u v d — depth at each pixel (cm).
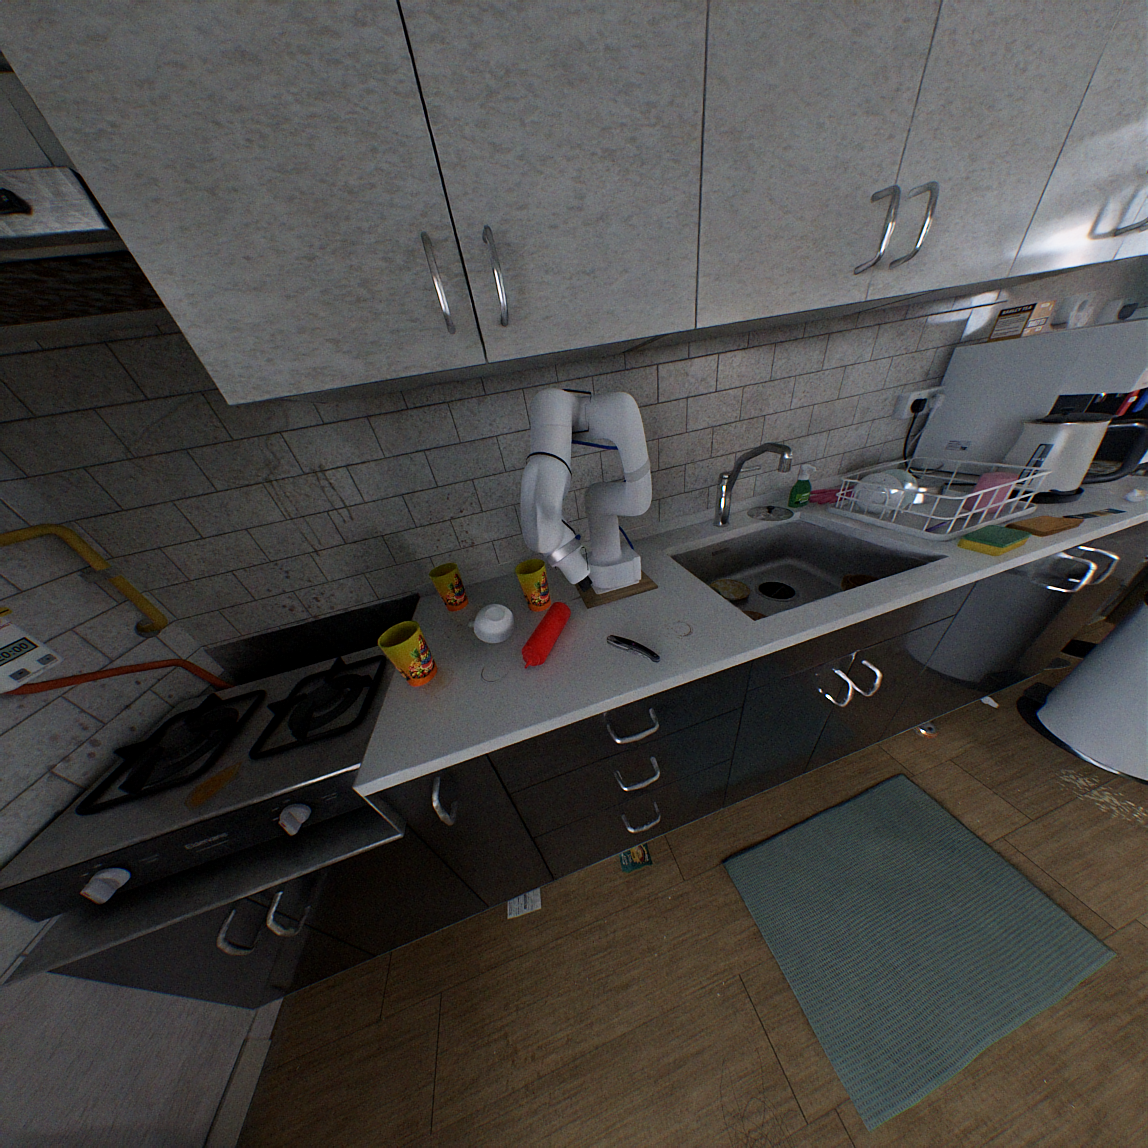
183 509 72.9
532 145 39.9
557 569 99.6
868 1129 59.0
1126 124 57.6
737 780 90.5
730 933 82.7
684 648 61.6
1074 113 54.5
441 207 40.3
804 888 87.2
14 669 50.1
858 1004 70.5
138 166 33.3
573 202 43.3
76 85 30.4
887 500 89.5
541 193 42.1
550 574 97.4
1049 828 89.7
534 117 38.9
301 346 42.9
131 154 32.9
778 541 110.8
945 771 105.3
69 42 29.4
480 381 76.4
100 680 66.9
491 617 71.0
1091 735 99.4
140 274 43.7
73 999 54.1
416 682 63.8
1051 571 80.4
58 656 55.0
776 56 41.9
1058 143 56.1
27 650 51.8
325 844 57.4
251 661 93.7
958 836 91.0
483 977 83.1
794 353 93.5
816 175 49.0
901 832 93.8
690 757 76.3
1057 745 106.2
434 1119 67.2
